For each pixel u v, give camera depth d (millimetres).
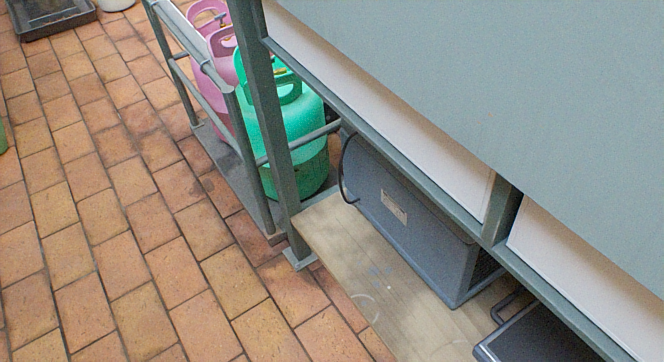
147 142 1592
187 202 1393
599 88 243
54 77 1907
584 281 363
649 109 226
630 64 223
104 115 1710
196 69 1273
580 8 232
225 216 1348
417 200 785
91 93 1812
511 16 271
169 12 1095
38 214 1397
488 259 819
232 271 1218
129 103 1751
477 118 339
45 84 1876
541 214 370
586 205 288
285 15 625
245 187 1370
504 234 435
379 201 922
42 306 1182
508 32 278
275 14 654
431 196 490
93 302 1181
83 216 1380
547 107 279
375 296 924
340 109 593
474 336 857
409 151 506
